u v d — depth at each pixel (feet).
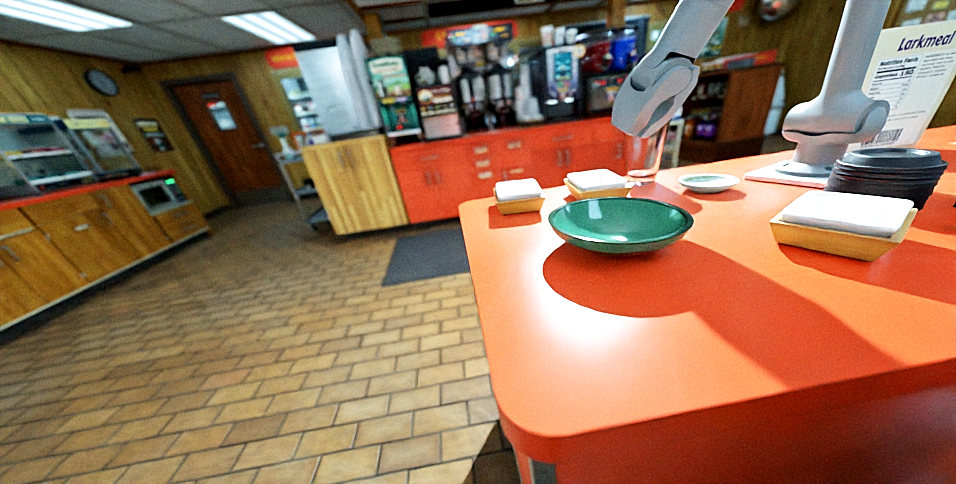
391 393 3.910
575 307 1.024
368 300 6.055
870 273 0.991
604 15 14.154
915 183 1.274
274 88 13.906
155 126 13.054
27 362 5.592
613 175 1.993
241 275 8.004
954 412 0.973
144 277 8.764
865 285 0.942
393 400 3.808
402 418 3.562
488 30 7.505
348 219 8.948
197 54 12.866
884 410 0.907
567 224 1.486
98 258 8.120
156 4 8.081
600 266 1.245
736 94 10.915
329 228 10.845
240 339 5.403
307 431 3.565
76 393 4.663
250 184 15.934
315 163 8.115
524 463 1.309
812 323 0.831
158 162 12.870
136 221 9.255
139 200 9.465
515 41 14.160
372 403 3.807
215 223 13.783
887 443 1.023
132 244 9.016
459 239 8.326
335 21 11.209
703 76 12.961
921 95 1.968
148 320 6.446
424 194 8.877
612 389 0.725
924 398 0.902
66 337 6.234
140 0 7.759
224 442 3.571
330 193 8.532
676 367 0.758
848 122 1.600
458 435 3.288
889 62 1.869
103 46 10.502
